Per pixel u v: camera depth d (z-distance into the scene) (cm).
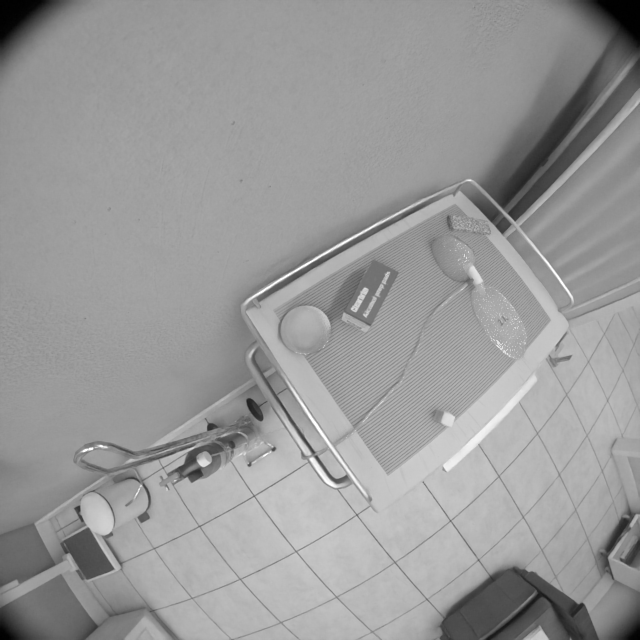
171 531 119.0
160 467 129.1
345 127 29.2
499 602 85.8
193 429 135.6
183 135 19.0
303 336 47.6
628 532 93.1
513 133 53.7
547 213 60.6
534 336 49.2
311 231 48.1
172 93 14.8
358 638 101.2
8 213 12.2
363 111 27.9
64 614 67.6
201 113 18.1
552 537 114.6
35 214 14.5
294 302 50.4
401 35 18.3
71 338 29.5
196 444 86.6
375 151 36.8
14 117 7.5
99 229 21.1
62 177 14.2
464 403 45.7
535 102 42.2
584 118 45.3
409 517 124.2
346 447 43.7
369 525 123.3
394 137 35.7
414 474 42.4
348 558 118.0
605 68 33.0
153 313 39.1
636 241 46.6
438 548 118.4
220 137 21.6
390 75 23.7
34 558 79.8
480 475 129.5
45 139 10.6
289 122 24.4
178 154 20.5
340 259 52.9
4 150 8.5
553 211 58.8
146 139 17.0
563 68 30.7
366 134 32.3
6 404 26.3
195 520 121.8
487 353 48.2
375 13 14.9
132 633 73.0
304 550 119.2
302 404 39.8
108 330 34.4
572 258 70.4
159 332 44.8
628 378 143.0
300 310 48.9
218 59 14.2
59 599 73.4
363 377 46.9
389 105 28.7
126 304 33.0
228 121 20.5
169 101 15.3
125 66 10.5
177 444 62.1
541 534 116.2
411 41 19.4
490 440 134.8
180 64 12.9
